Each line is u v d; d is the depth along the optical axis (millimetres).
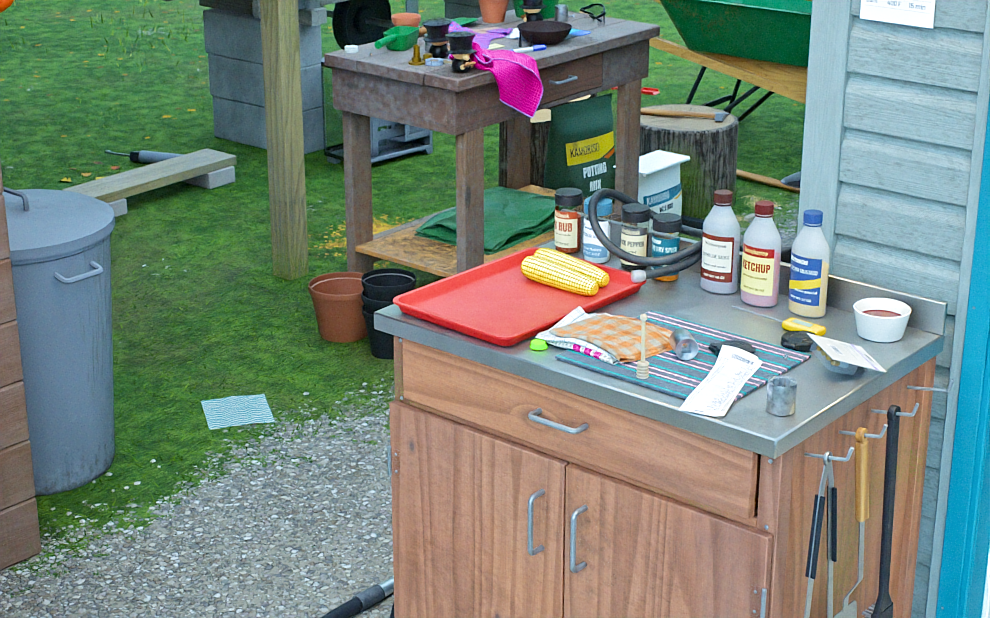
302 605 3897
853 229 3148
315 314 5626
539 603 3074
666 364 2873
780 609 2781
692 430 2710
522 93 5255
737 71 7399
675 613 2867
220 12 7477
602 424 2858
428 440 3148
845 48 3048
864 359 2857
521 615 3113
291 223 5872
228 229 6465
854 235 3150
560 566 3014
